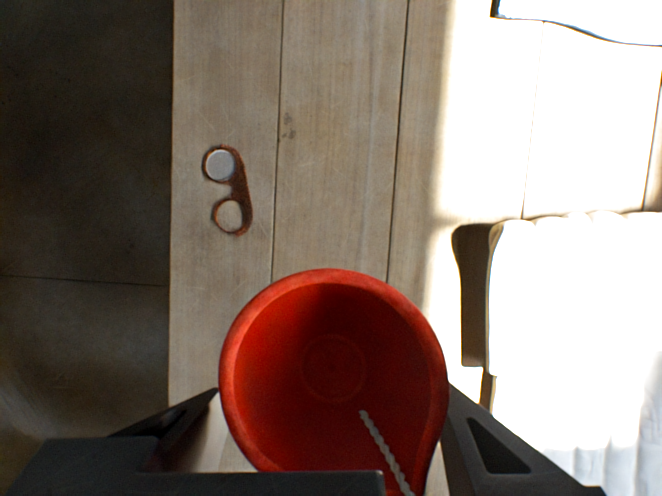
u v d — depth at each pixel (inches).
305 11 16.62
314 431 5.13
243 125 17.28
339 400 5.30
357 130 17.01
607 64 16.15
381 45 16.59
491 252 16.30
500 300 16.50
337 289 4.84
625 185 16.60
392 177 17.13
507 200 16.95
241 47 16.94
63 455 3.33
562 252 15.99
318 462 4.84
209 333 18.39
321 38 16.70
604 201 16.72
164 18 47.43
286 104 17.07
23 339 52.94
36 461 3.31
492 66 16.42
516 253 16.03
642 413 17.18
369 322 5.09
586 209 16.80
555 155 16.64
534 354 16.63
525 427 17.48
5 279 52.18
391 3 16.39
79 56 48.51
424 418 4.50
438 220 17.22
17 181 50.67
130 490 2.98
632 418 17.15
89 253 51.11
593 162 16.58
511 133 16.66
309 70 16.87
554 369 17.16
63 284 51.77
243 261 17.93
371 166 17.14
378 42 16.58
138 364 52.33
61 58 48.67
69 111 49.31
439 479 18.47
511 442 3.97
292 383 5.36
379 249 17.50
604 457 17.58
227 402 4.75
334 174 17.27
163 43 47.75
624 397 17.05
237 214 17.72
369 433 5.01
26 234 51.35
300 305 5.09
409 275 17.55
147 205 49.98
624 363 16.90
